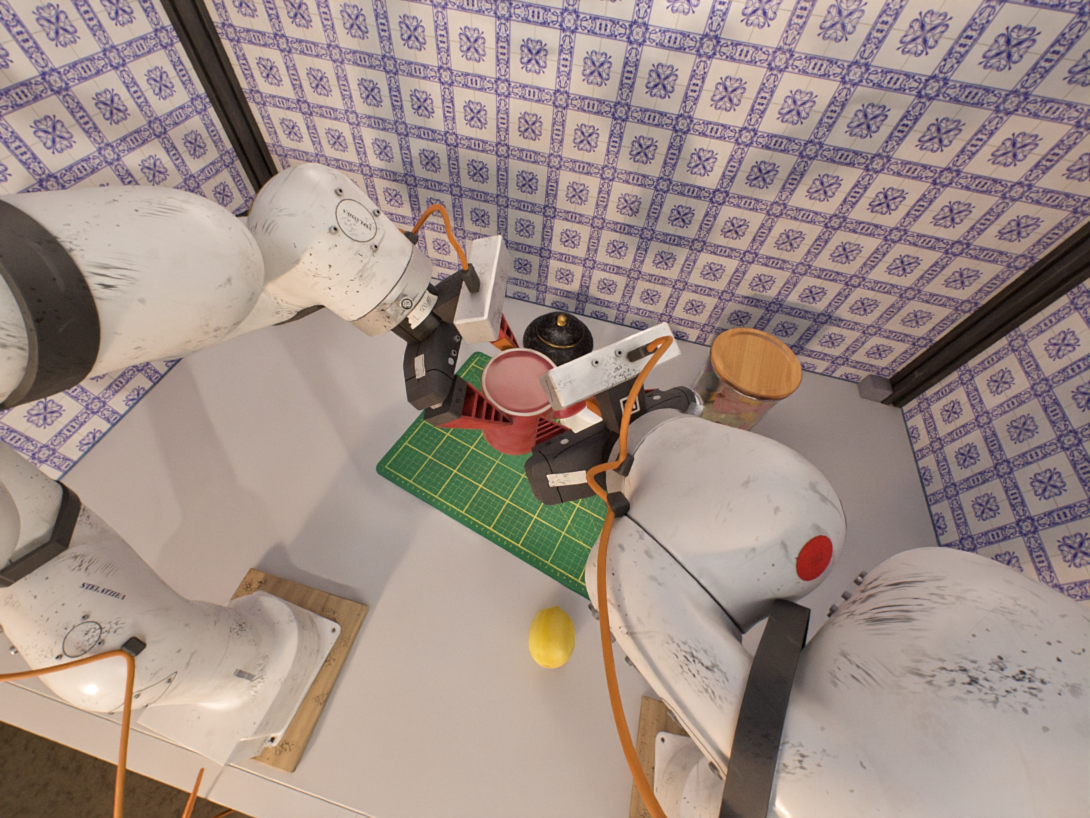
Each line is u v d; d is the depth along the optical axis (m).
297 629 0.479
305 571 0.593
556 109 0.616
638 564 0.183
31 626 0.294
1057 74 0.460
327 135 0.744
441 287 0.370
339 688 0.522
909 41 0.470
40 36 0.500
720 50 0.517
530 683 0.540
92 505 0.622
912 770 0.116
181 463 0.668
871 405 0.841
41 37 0.501
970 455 0.673
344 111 0.702
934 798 0.111
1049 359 0.595
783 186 0.618
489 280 0.305
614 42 0.538
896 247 0.643
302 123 0.738
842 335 0.790
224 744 0.419
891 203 0.598
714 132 0.587
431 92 0.643
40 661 0.288
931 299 0.692
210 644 0.359
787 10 0.475
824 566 0.178
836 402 0.839
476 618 0.576
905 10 0.452
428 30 0.581
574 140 0.643
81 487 0.635
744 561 0.172
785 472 0.178
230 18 0.635
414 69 0.624
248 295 0.225
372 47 0.615
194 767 0.474
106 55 0.563
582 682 0.544
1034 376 0.608
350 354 0.815
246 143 0.754
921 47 0.471
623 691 0.542
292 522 0.630
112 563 0.332
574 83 0.585
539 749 0.503
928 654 0.130
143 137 0.629
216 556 0.595
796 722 0.133
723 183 0.636
